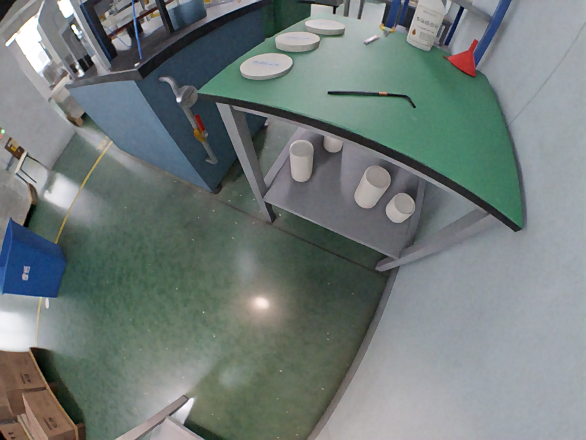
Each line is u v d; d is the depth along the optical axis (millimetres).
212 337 891
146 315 902
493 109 359
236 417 743
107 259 995
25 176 1367
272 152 1241
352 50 394
